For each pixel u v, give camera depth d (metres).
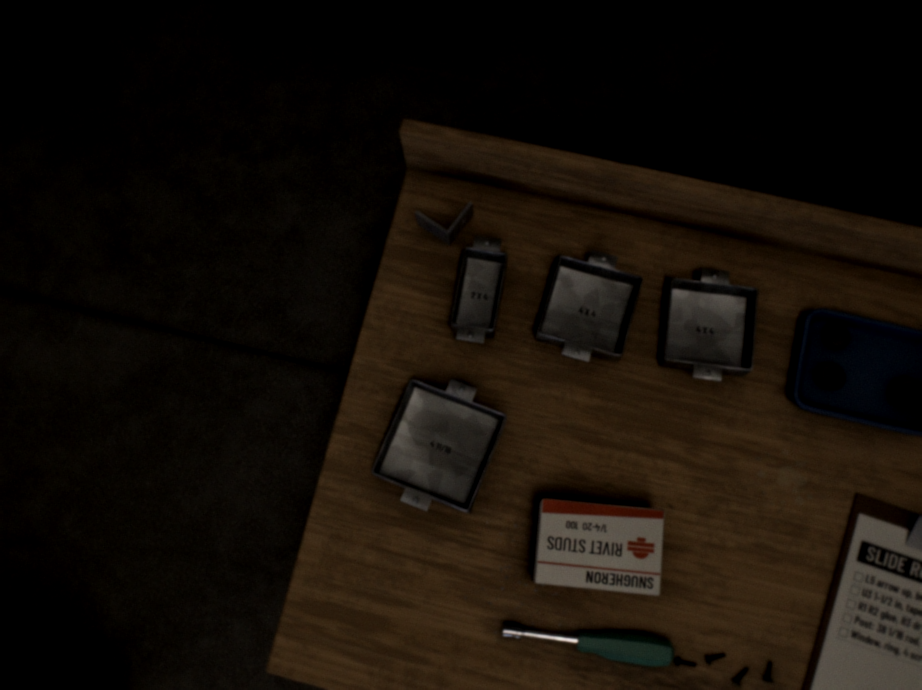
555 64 2.122
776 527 1.023
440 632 1.009
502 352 1.082
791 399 1.056
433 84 2.122
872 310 1.078
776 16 2.132
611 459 1.048
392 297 1.104
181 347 1.993
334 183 2.071
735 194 1.013
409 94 2.118
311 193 2.068
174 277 2.032
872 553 1.007
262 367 1.975
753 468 1.039
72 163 2.109
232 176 2.085
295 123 2.111
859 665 0.980
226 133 2.112
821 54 2.104
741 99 2.084
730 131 2.066
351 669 1.003
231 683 1.821
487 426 1.059
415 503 1.008
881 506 1.020
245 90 2.137
